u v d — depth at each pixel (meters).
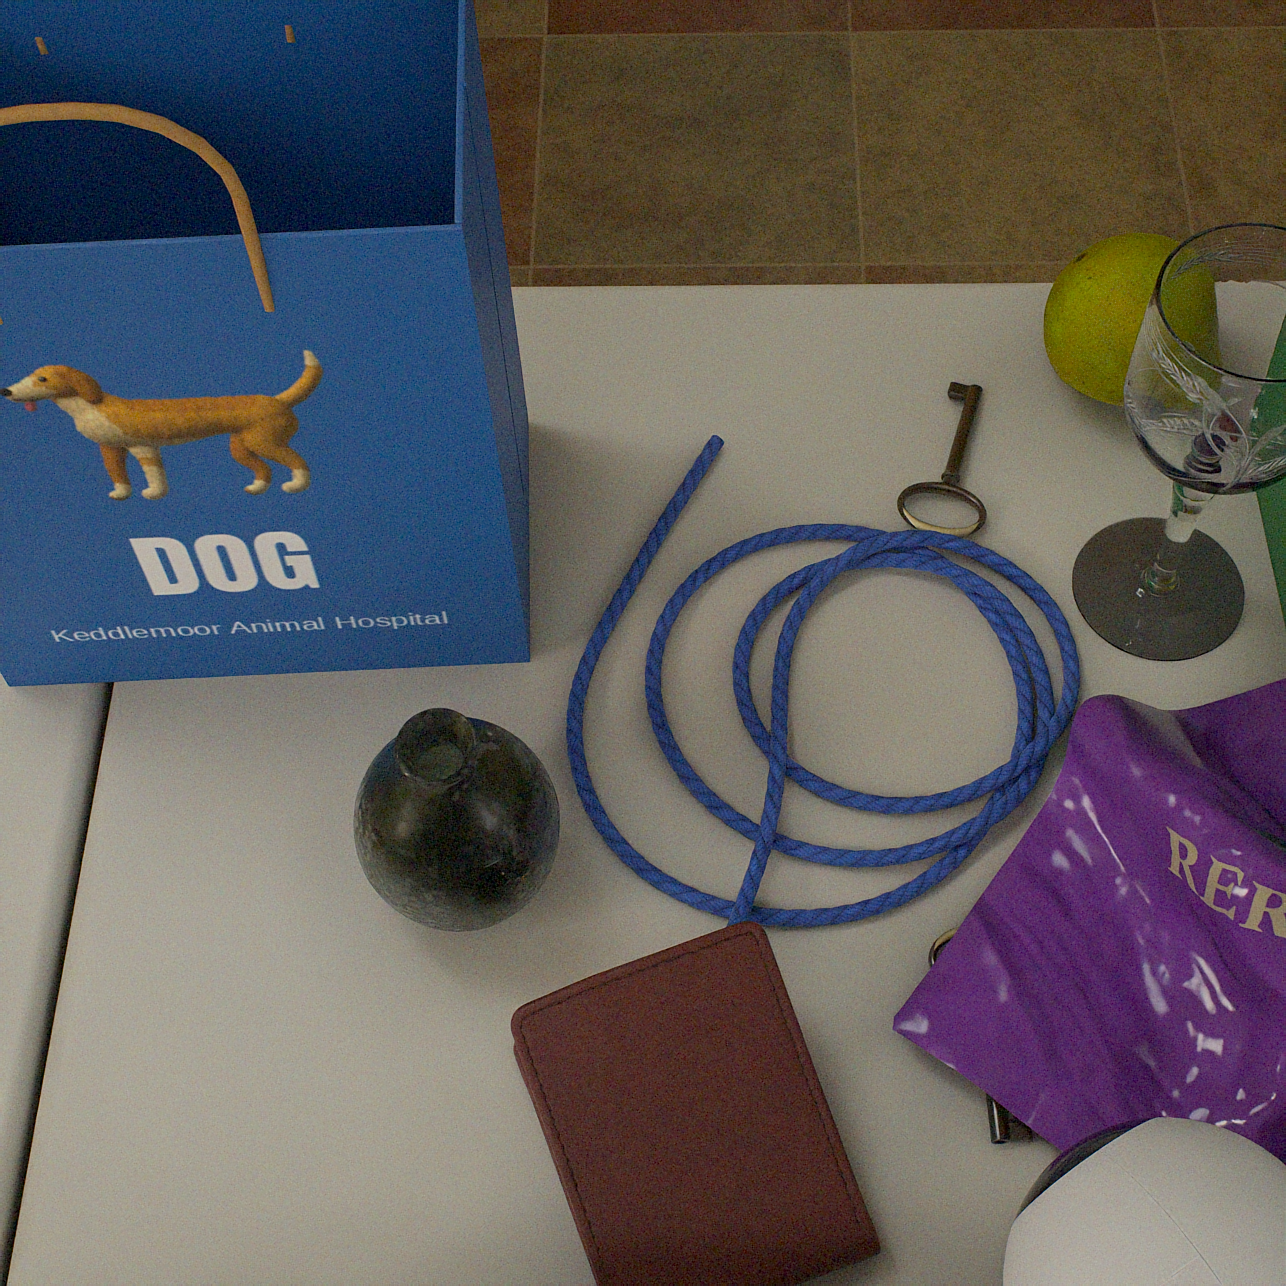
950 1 2.022
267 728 0.757
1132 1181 0.504
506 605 0.733
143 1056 0.690
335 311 0.592
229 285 0.580
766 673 0.763
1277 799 0.721
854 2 2.025
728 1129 0.638
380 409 0.632
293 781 0.744
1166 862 0.676
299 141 0.687
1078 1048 0.669
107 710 0.775
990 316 0.852
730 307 0.859
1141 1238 0.493
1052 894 0.704
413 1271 0.650
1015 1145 0.666
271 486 0.665
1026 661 0.763
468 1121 0.675
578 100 1.963
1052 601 0.769
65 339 0.598
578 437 0.824
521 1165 0.667
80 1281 0.651
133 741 0.755
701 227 1.872
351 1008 0.697
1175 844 0.666
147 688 0.767
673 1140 0.636
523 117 1.953
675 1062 0.641
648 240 1.865
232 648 0.752
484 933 0.711
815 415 0.827
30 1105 0.689
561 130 1.942
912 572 0.785
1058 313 0.791
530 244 1.866
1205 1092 0.664
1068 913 0.699
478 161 0.632
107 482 0.660
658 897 0.716
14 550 0.691
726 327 0.853
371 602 0.728
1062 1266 0.502
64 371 0.611
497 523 0.689
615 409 0.831
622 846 0.720
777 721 0.740
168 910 0.719
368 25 0.645
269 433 0.641
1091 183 1.887
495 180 0.703
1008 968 0.682
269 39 0.648
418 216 0.720
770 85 1.967
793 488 0.808
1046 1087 0.663
